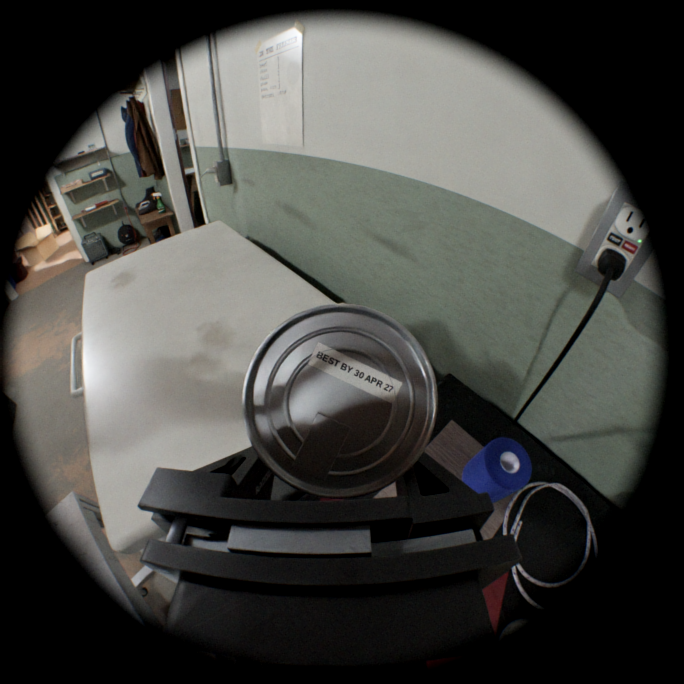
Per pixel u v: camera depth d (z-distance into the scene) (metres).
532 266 0.317
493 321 0.410
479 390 0.497
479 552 0.052
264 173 0.740
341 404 0.102
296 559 0.056
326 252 0.694
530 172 0.258
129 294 0.616
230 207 1.077
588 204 0.222
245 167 0.812
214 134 0.880
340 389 0.102
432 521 0.083
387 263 0.546
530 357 0.378
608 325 0.258
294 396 0.101
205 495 0.073
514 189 0.286
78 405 1.268
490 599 0.223
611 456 0.302
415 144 0.360
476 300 0.420
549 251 0.288
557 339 0.328
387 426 0.102
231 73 0.599
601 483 0.327
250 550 0.060
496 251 0.352
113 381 0.420
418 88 0.300
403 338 0.104
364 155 0.446
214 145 0.925
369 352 0.104
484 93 0.242
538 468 0.338
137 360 0.459
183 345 0.490
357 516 0.066
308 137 0.526
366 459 0.101
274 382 0.101
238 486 0.084
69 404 1.264
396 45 0.277
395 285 0.558
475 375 0.490
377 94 0.352
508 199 0.299
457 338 0.490
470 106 0.266
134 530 0.259
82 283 2.260
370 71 0.333
